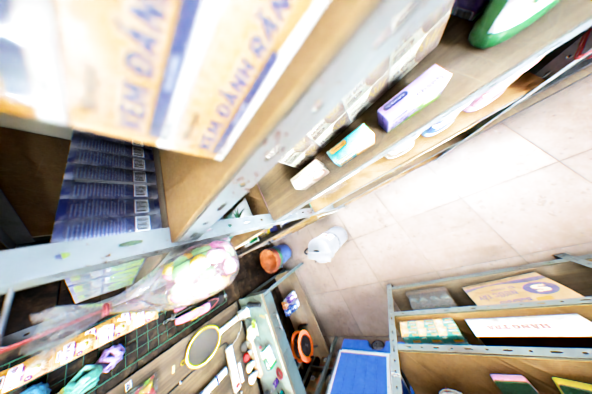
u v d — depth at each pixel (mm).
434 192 1131
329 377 1347
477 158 1005
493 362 546
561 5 189
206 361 991
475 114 460
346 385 1057
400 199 1259
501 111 533
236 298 1405
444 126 466
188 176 213
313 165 342
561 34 189
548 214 838
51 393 652
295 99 103
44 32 53
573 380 454
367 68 103
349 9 75
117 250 208
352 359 1223
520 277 818
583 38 300
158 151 345
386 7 74
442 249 1094
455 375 602
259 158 142
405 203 1237
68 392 616
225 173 147
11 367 611
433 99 253
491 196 963
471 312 737
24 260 157
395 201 1280
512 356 525
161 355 903
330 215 1643
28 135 307
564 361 463
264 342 1162
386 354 1140
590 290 714
